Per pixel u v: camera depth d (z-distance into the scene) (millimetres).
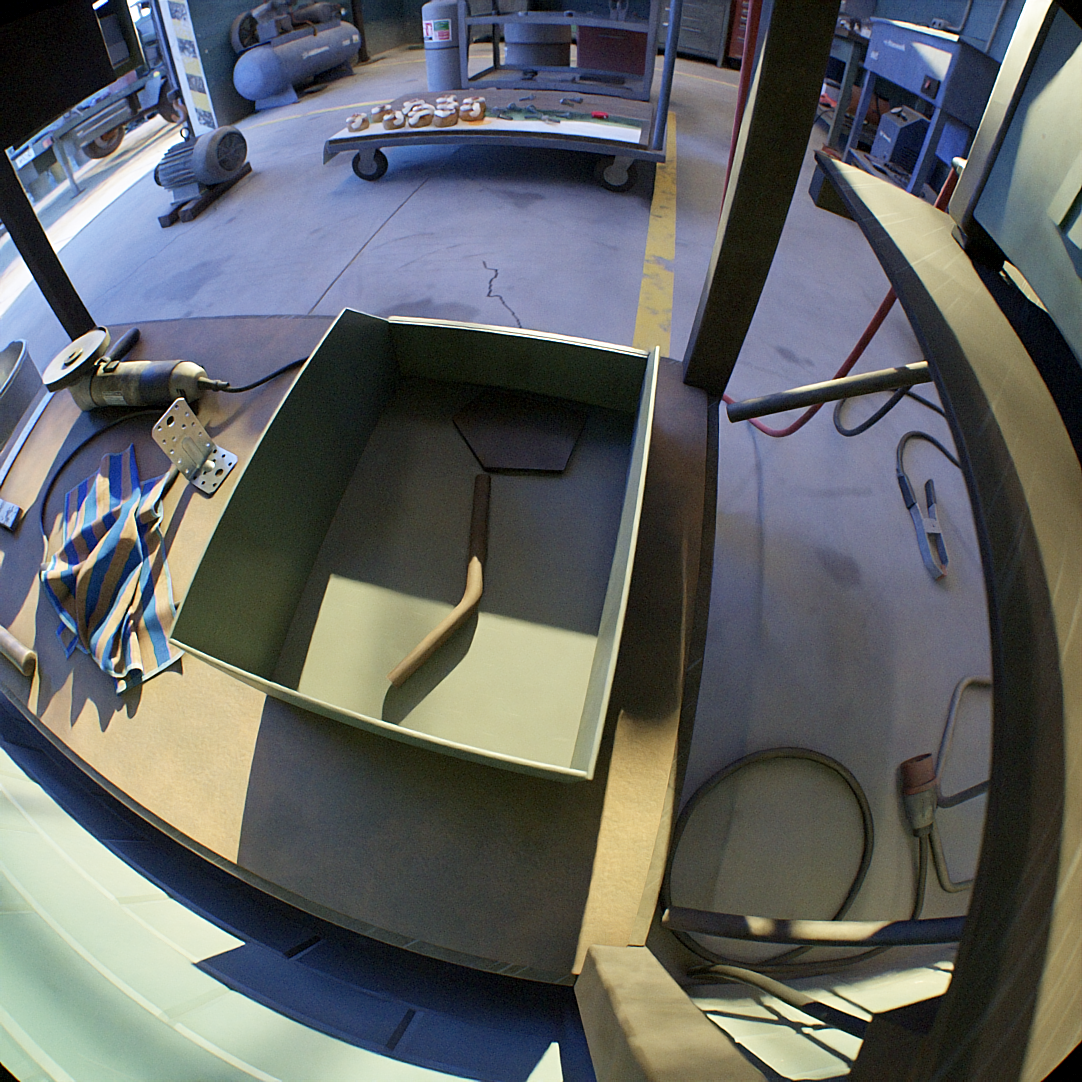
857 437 837
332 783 360
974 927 59
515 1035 278
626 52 1632
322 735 378
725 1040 132
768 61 218
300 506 403
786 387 888
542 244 1098
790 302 1025
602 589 435
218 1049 132
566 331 941
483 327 474
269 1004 217
